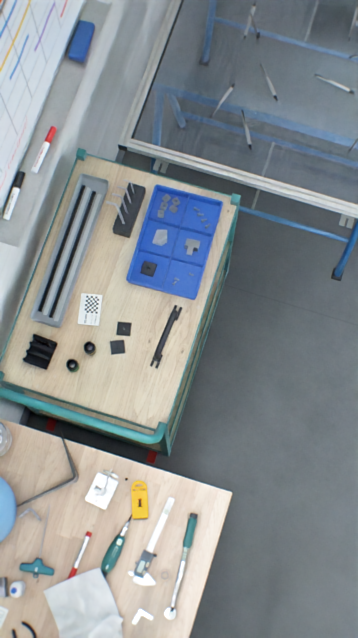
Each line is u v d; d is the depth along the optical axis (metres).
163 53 2.777
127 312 2.501
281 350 3.334
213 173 2.682
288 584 3.121
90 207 2.574
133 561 2.291
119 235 2.558
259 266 3.417
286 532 3.166
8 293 2.523
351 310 3.375
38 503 2.327
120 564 2.289
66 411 2.297
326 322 3.363
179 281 2.521
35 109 2.211
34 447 2.364
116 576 2.281
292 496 3.198
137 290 2.517
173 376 2.455
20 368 2.458
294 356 3.329
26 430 2.375
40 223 2.633
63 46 2.278
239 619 3.090
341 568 3.136
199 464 3.225
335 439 3.251
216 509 2.326
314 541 3.159
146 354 2.471
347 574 3.131
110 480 2.333
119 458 2.358
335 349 3.337
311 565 3.138
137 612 2.259
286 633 3.079
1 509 2.128
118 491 2.336
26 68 2.049
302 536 3.163
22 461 2.354
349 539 3.161
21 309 2.501
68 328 2.488
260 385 3.300
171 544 2.303
